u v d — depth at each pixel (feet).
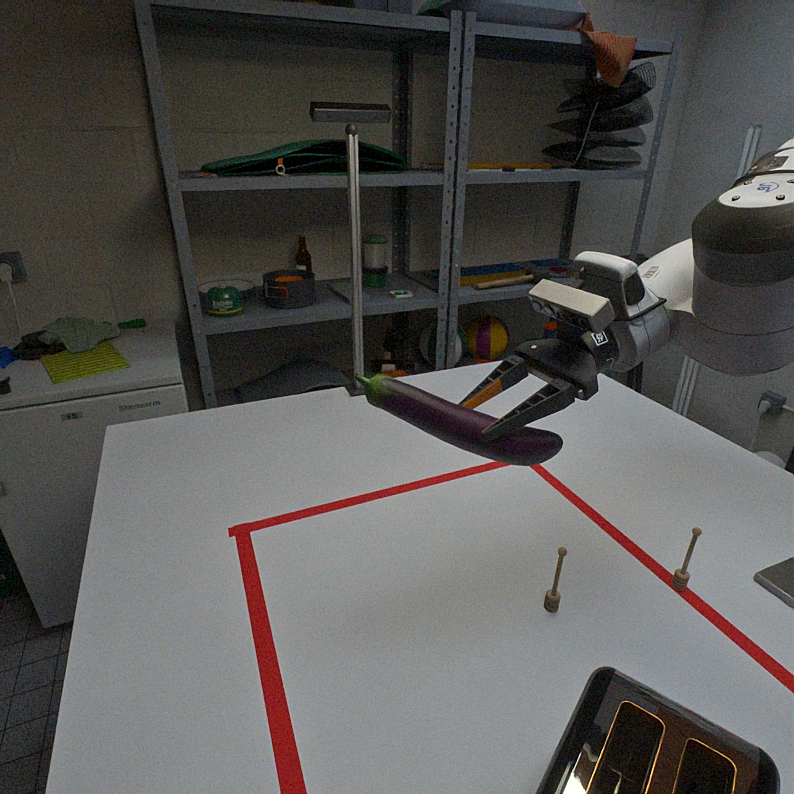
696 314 1.634
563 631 2.273
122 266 6.031
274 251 6.645
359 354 4.278
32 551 5.022
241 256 6.509
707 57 7.790
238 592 2.456
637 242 7.097
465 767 1.777
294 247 6.725
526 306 8.641
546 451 1.692
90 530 2.836
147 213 5.910
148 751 1.816
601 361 1.701
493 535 2.824
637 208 8.721
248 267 6.599
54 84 5.132
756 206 1.352
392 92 6.391
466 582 2.522
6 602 5.938
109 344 5.544
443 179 5.627
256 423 3.918
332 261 7.008
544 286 1.730
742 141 7.539
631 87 6.748
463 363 7.991
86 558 2.647
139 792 1.702
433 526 2.886
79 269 5.872
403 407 1.595
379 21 4.753
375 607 2.383
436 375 4.746
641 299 1.641
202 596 2.433
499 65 6.800
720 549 2.740
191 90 5.596
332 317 5.782
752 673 2.100
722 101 7.700
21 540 4.935
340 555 2.679
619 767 1.571
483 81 6.809
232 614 2.342
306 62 5.914
